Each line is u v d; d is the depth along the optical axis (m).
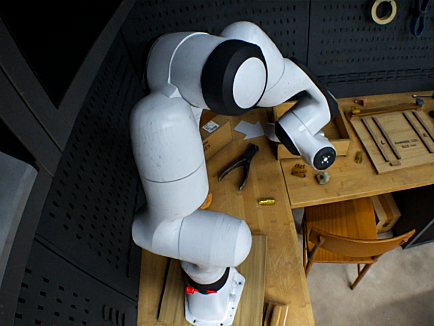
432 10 0.896
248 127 1.229
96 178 0.692
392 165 0.964
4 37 0.184
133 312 0.761
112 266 0.697
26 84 0.215
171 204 0.429
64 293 0.476
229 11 0.934
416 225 1.423
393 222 1.636
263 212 0.959
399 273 1.556
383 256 1.650
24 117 0.211
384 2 0.858
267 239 0.894
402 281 1.519
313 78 0.562
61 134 0.266
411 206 1.470
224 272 0.690
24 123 0.210
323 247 1.073
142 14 0.918
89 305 0.551
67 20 0.287
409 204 1.491
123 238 0.798
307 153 0.686
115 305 0.666
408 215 1.510
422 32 0.981
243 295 0.773
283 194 0.992
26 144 0.211
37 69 0.232
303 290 0.771
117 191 0.809
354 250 0.994
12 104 0.196
